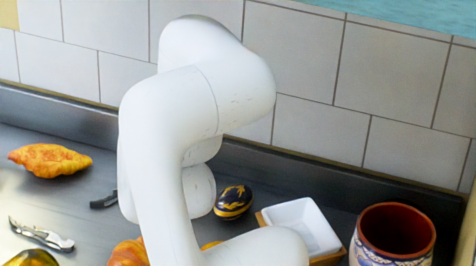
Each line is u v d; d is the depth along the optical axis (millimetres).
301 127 1409
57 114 1538
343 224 1440
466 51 1242
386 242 1307
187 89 902
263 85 939
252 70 937
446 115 1312
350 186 1427
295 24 1303
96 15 1407
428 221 1237
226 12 1328
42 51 1486
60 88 1522
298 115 1397
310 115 1390
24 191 1458
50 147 1483
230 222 1429
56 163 1459
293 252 986
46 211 1425
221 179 1507
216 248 977
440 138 1339
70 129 1549
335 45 1302
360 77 1321
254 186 1492
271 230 998
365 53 1294
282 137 1432
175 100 894
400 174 1401
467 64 1253
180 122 894
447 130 1327
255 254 969
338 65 1321
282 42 1328
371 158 1401
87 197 1455
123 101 908
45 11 1435
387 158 1391
